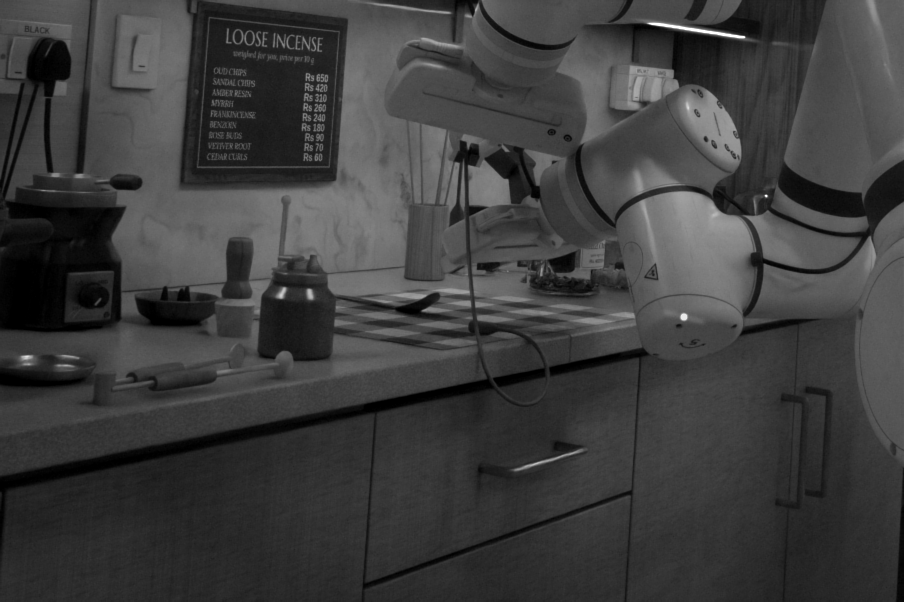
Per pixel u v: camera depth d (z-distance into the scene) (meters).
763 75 2.820
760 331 2.141
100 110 1.763
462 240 1.632
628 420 1.836
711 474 2.022
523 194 1.705
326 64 2.072
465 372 1.522
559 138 1.638
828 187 1.552
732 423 2.070
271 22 1.982
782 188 1.587
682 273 1.513
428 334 1.617
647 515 1.880
